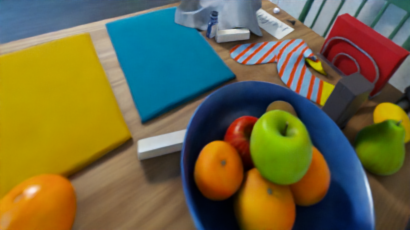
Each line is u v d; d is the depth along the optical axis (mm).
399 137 356
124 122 397
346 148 348
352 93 371
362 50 514
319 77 554
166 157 367
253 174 298
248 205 271
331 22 978
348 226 290
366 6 1050
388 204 354
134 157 361
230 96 412
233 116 414
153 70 499
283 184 276
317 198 301
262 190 278
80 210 301
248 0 671
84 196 314
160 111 421
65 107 407
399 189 373
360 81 393
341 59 569
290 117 300
